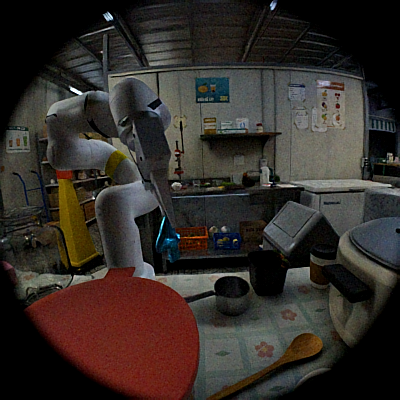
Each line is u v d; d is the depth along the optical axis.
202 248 2.019
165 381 0.115
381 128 4.680
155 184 0.267
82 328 0.162
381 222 0.281
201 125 2.183
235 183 1.974
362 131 2.199
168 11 1.763
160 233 0.268
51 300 0.194
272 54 2.828
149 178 0.298
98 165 0.482
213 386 0.238
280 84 2.087
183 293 0.459
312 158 2.272
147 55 2.681
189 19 1.879
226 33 2.270
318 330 0.318
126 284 0.233
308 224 0.927
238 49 2.686
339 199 1.715
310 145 2.239
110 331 0.161
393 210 1.230
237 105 2.138
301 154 2.261
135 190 0.394
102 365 0.125
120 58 2.622
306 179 2.327
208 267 1.993
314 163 2.286
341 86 2.080
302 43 2.436
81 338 0.150
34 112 2.586
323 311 0.364
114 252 0.362
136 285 0.231
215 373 0.259
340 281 0.236
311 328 0.326
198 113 2.153
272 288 0.430
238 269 1.928
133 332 0.161
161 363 0.131
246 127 2.071
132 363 0.130
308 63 3.075
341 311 0.266
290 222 1.062
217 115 2.160
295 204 1.132
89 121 0.325
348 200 1.719
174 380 0.115
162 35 2.221
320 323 0.334
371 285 0.212
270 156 2.264
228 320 0.368
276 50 2.698
